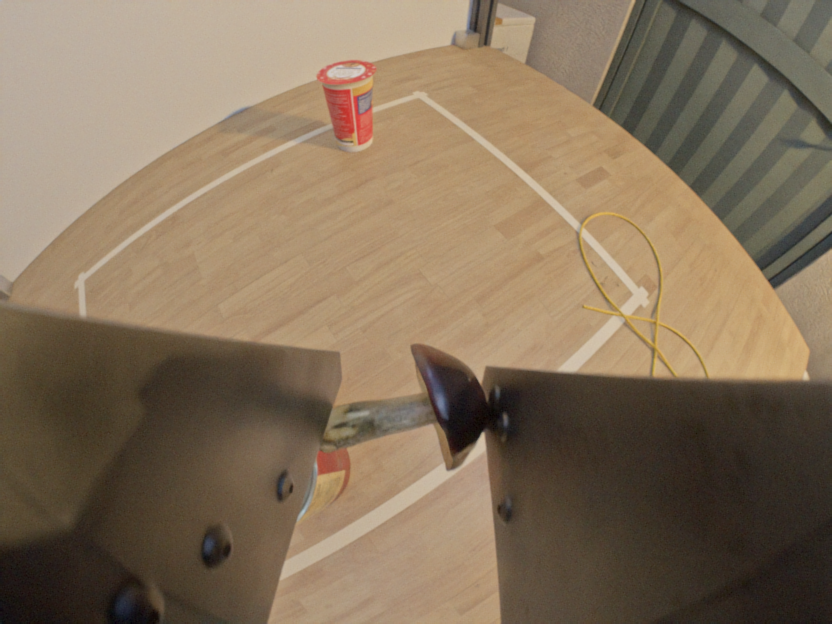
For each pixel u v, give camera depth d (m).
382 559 0.225
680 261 0.354
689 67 0.575
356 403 0.089
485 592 0.213
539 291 0.327
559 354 0.300
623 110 0.871
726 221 0.746
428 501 0.246
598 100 0.909
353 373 0.289
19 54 0.127
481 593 0.212
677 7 0.470
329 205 0.366
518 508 0.051
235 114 0.459
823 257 0.443
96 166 0.344
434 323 0.310
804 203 0.465
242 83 0.420
